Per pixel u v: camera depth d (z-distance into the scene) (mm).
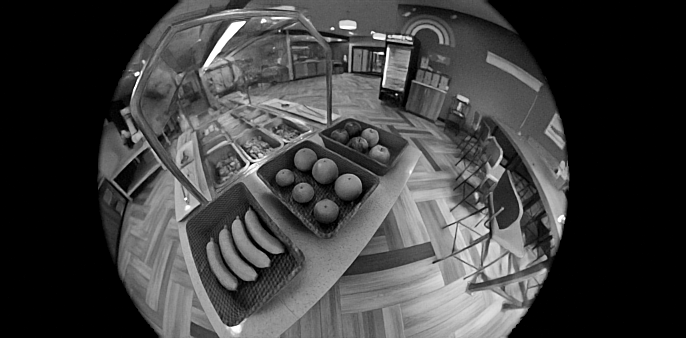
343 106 3309
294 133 704
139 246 709
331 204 334
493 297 533
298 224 350
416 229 1175
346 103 3491
